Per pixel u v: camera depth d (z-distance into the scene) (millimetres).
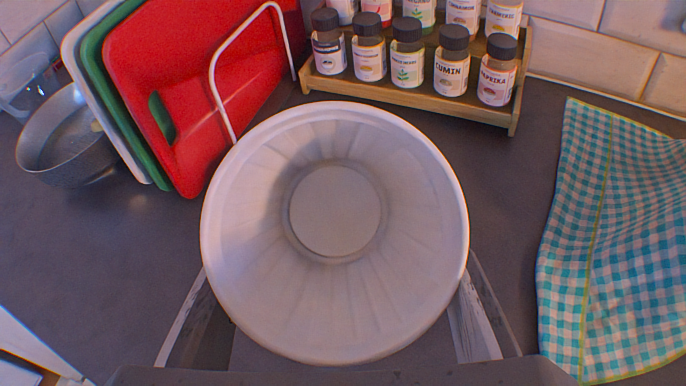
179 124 438
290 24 600
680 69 451
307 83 586
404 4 503
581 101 538
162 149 422
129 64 347
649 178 420
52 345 401
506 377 74
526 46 469
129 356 390
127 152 467
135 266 458
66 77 762
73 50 352
